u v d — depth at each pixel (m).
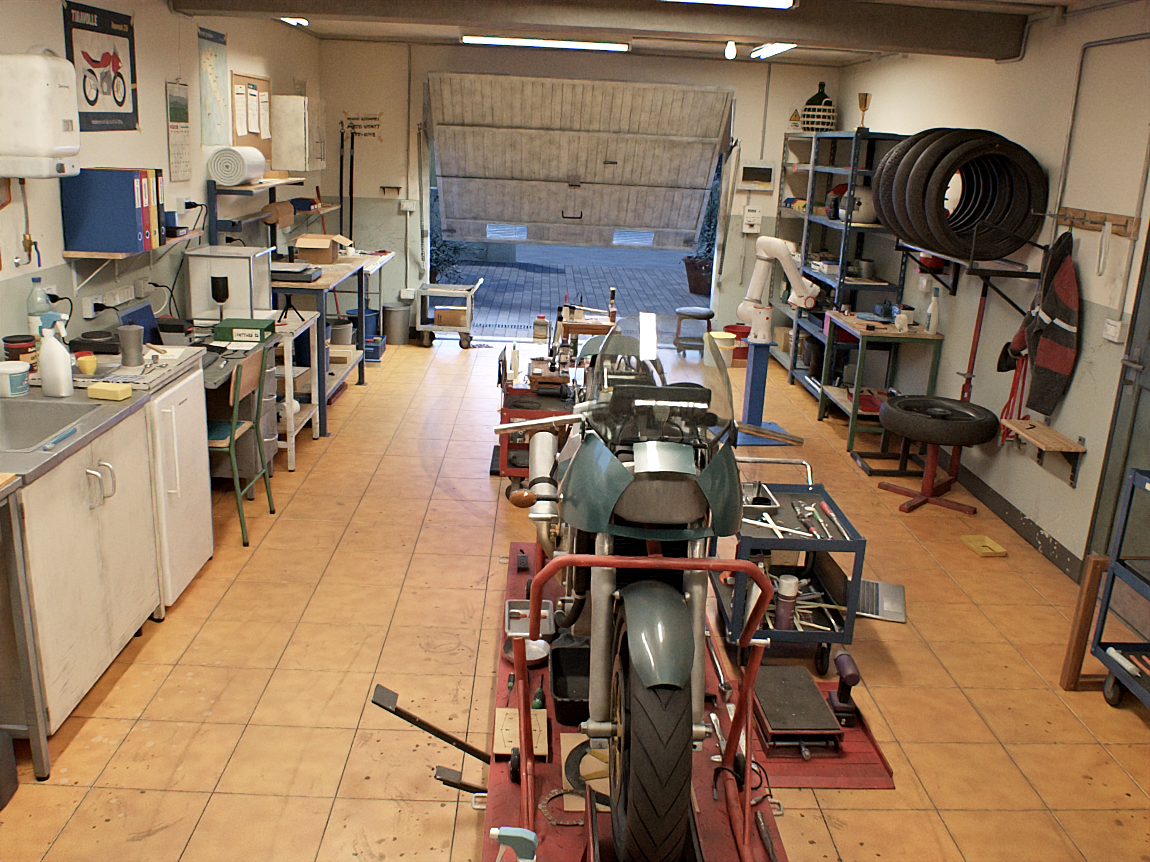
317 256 6.478
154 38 4.659
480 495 5.046
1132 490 3.213
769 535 3.370
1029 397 4.549
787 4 4.519
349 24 7.207
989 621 3.932
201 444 3.897
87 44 3.966
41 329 3.524
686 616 2.038
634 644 1.963
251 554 4.212
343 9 4.848
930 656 3.634
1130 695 3.411
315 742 2.942
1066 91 4.550
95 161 4.110
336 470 5.302
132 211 3.841
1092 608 3.337
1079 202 4.417
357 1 4.839
